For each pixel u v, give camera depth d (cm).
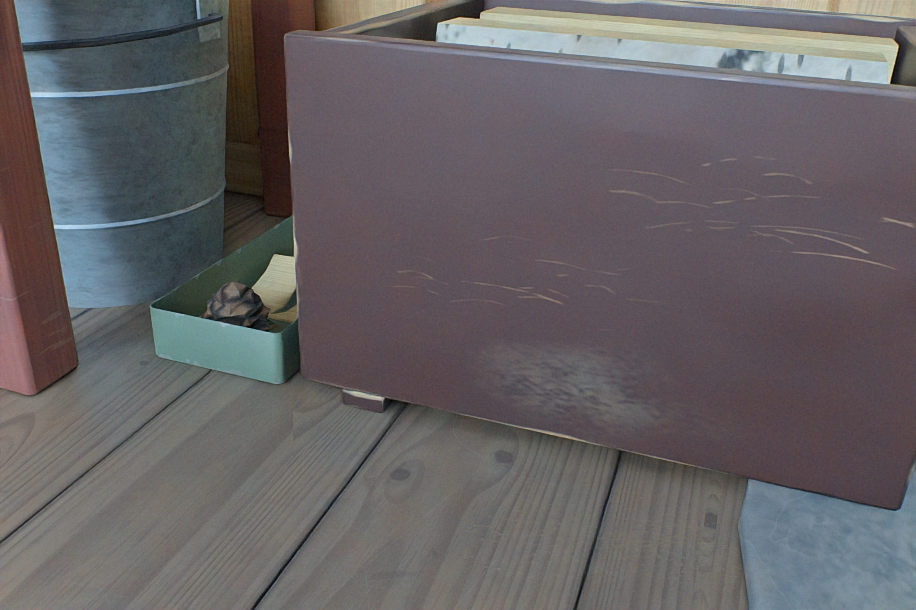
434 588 40.4
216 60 64.6
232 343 56.3
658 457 48.3
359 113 45.9
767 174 40.0
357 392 53.9
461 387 50.9
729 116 39.5
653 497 47.2
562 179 43.5
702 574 41.9
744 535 43.0
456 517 45.1
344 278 50.6
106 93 58.0
